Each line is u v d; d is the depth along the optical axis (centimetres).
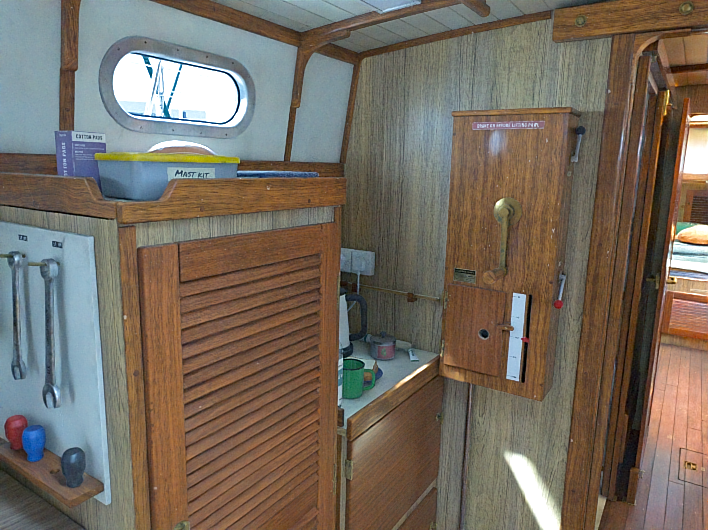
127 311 73.2
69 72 103.8
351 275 194.6
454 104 163.7
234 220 89.1
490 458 173.5
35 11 96.3
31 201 82.8
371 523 142.9
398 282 183.8
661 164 251.6
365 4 129.7
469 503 180.2
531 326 146.8
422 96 169.2
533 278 144.7
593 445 164.5
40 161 102.2
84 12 103.4
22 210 84.8
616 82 135.4
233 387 92.1
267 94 150.9
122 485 79.3
